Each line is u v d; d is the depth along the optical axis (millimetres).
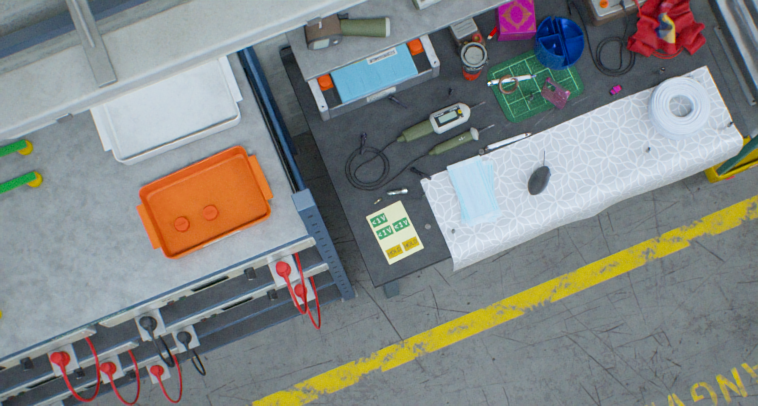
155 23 1818
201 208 2702
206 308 3115
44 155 2725
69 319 2665
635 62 3343
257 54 3279
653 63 3343
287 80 3595
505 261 4142
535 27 3271
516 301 4119
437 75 3327
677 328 4106
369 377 4078
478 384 4074
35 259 2687
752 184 4187
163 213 2700
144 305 2713
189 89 2746
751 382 4077
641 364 4086
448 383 4075
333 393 4069
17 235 2695
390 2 3035
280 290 3561
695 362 4087
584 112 3320
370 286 4127
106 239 2694
